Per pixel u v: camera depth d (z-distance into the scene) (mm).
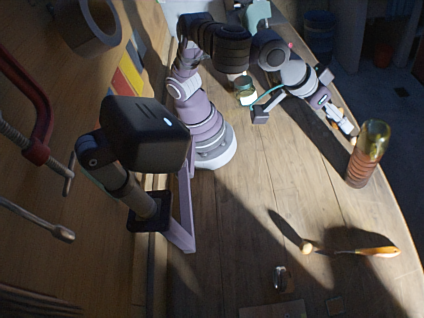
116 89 488
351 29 1735
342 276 450
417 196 1267
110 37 333
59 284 239
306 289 456
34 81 210
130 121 197
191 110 572
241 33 242
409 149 1468
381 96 1814
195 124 608
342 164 607
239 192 638
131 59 590
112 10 351
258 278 497
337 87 1996
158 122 214
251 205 608
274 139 713
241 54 251
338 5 1809
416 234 1142
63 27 278
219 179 677
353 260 462
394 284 402
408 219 1209
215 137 636
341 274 453
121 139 189
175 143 210
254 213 593
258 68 939
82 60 376
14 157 220
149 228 296
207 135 625
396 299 383
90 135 214
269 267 506
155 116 222
